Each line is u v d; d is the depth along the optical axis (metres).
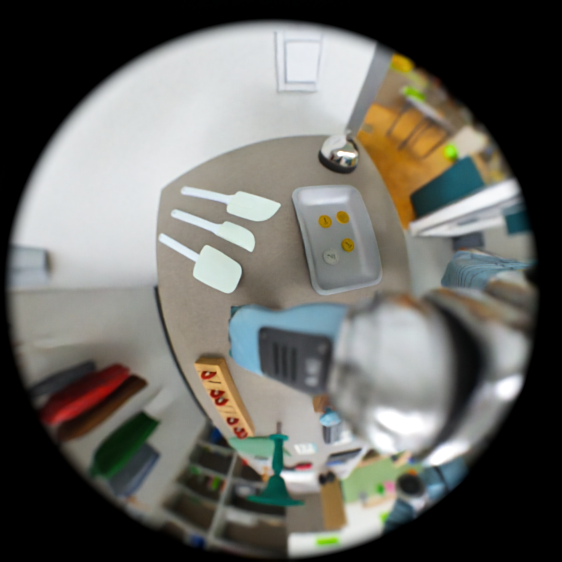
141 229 0.270
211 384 0.161
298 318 0.051
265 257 0.159
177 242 0.168
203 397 0.197
